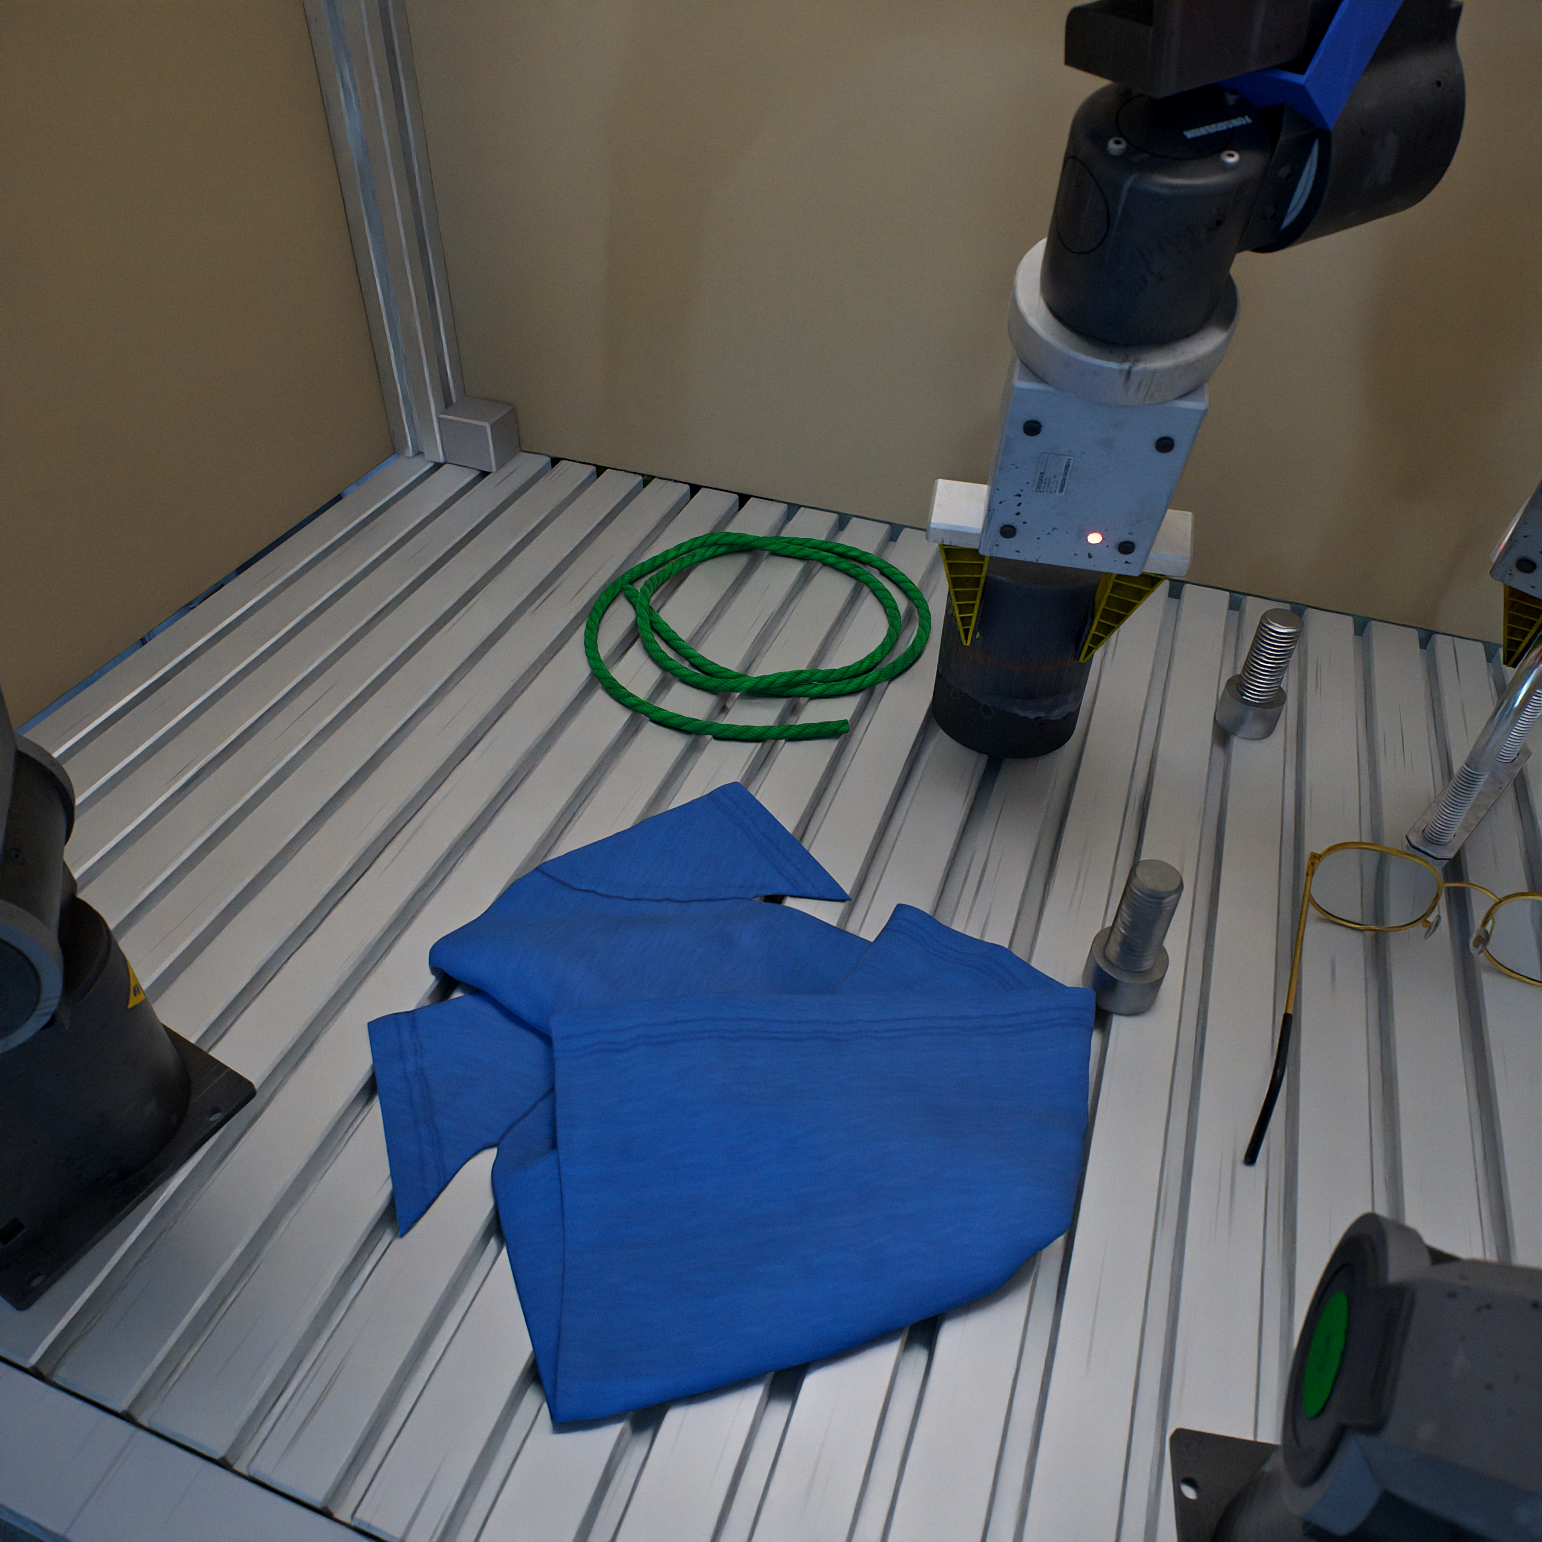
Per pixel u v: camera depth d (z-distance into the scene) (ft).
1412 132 1.053
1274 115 1.045
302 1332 1.177
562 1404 1.096
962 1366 1.164
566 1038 1.371
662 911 1.602
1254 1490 0.964
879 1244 1.176
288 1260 1.229
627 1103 1.308
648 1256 1.217
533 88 2.145
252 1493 1.071
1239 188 1.015
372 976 1.517
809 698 1.993
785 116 2.024
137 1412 1.136
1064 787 1.891
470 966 1.477
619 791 1.800
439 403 2.539
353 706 1.974
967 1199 1.200
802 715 1.954
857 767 1.856
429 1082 1.390
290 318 2.229
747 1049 1.347
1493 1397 0.591
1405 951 1.591
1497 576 1.333
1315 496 2.113
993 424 2.241
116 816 1.732
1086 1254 1.255
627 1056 1.346
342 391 2.423
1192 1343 1.185
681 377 2.412
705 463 2.522
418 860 1.678
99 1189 1.263
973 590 1.656
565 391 2.532
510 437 2.606
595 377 2.484
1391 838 1.760
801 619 2.173
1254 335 1.981
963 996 1.453
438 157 2.295
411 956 1.544
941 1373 1.158
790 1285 1.161
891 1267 1.166
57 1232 1.230
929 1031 1.395
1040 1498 1.075
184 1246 1.237
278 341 2.214
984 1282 1.175
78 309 1.794
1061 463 1.290
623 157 2.167
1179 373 1.157
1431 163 1.084
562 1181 1.265
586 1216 1.251
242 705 1.940
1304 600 2.243
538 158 2.225
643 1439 1.142
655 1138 1.284
